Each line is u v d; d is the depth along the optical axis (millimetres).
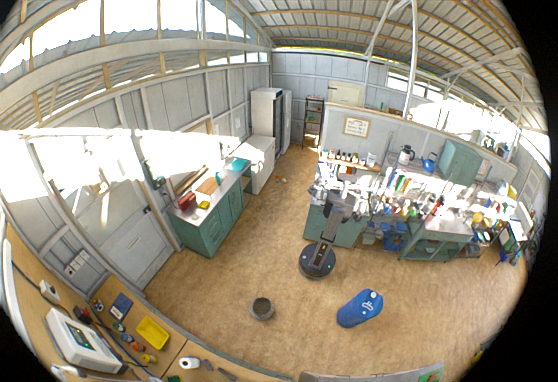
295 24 3421
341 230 2330
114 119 1347
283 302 1921
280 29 3852
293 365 1163
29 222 515
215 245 2477
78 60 767
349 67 4004
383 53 3619
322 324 1590
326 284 2079
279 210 3382
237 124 3784
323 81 4507
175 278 2166
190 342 905
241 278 2247
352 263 2298
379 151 2015
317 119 5078
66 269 800
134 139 1633
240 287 2126
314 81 4609
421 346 777
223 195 2441
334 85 4372
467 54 1367
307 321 1658
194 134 2643
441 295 1284
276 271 2332
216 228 2432
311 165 4681
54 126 733
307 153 5234
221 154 3424
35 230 568
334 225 1620
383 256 2281
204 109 2673
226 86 3084
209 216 2211
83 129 1046
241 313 1801
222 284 2156
